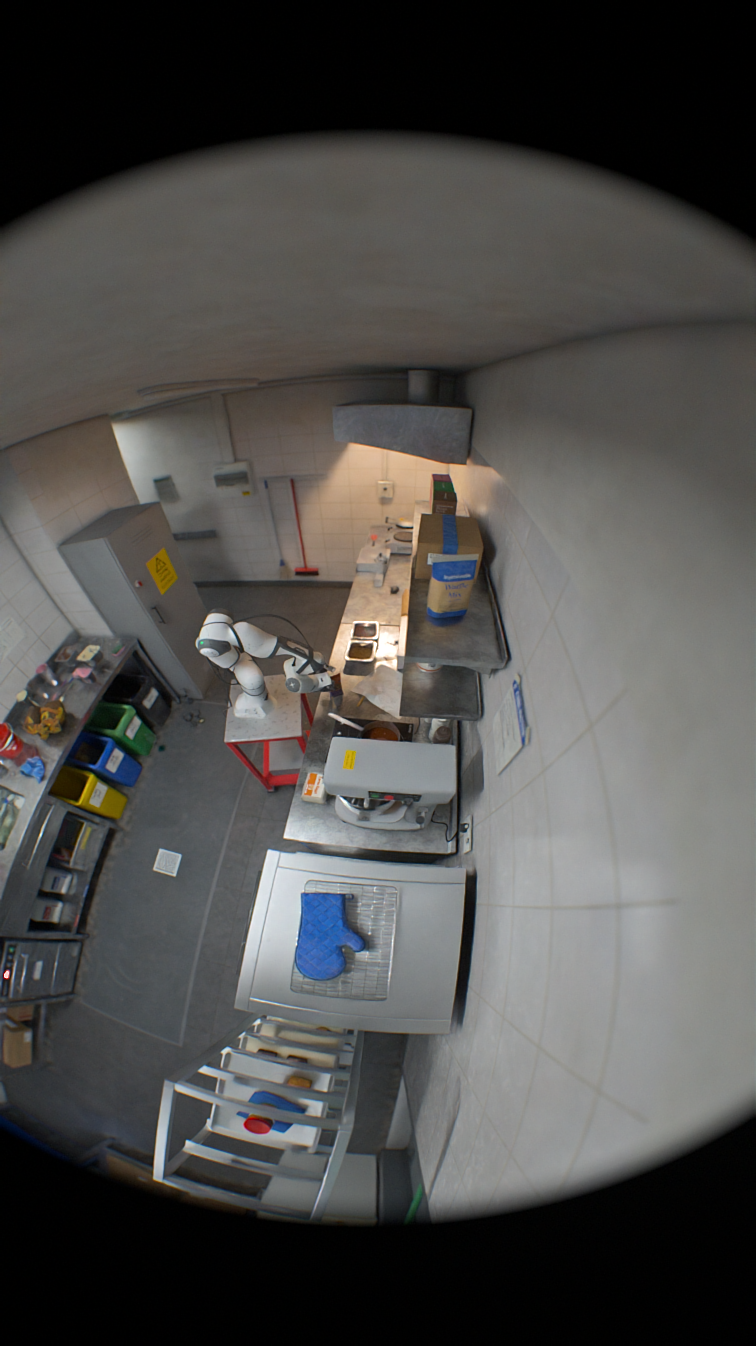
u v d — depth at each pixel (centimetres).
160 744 265.1
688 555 27.0
